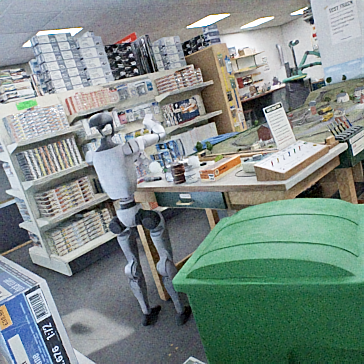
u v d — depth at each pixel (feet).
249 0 19.037
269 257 3.124
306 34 32.290
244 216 4.266
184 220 13.215
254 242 3.453
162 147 14.431
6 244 15.731
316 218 3.698
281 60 33.137
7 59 16.649
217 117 16.432
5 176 17.648
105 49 13.806
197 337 6.698
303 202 4.156
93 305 8.984
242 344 3.469
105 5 12.900
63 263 11.029
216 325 3.529
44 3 11.064
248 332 3.395
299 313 3.107
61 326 1.245
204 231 11.627
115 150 6.495
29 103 11.485
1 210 15.749
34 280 1.228
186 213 13.943
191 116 15.074
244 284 3.185
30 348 1.180
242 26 27.438
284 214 3.917
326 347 3.103
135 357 6.655
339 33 12.962
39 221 11.371
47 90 12.865
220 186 5.625
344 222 3.602
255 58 31.031
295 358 3.384
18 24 12.291
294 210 3.950
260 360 3.440
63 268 11.185
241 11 21.432
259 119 29.049
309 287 2.935
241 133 10.517
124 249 7.356
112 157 6.521
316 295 2.989
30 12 11.493
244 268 3.244
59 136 12.118
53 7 11.623
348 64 13.066
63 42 12.709
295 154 5.466
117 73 14.127
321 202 4.073
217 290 3.327
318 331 3.087
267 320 3.265
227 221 4.459
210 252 3.694
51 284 10.999
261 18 26.275
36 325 1.191
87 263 11.480
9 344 1.142
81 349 7.369
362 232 3.473
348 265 2.926
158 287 8.243
